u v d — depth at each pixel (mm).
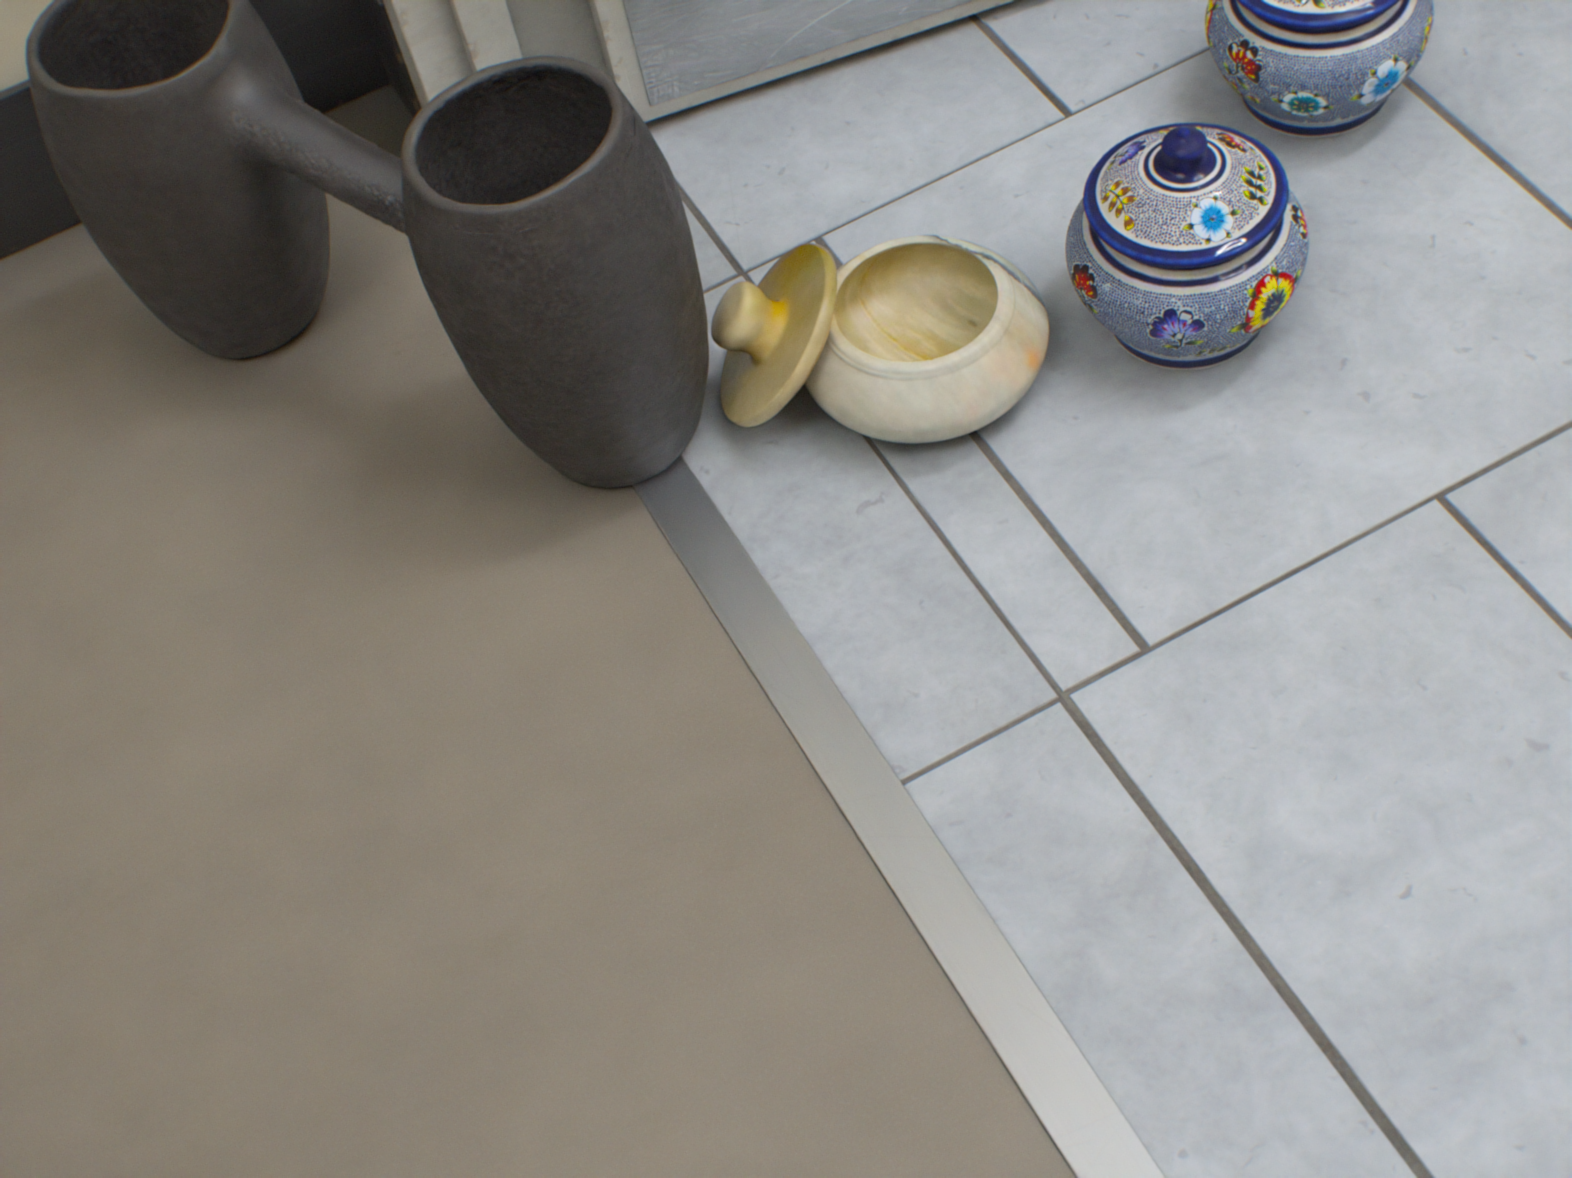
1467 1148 868
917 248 1151
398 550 1136
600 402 1057
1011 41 1303
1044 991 935
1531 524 1041
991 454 1117
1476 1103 878
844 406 1104
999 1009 931
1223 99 1246
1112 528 1076
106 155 1087
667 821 1014
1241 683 1012
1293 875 950
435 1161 930
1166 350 1100
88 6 1134
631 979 968
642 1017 956
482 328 1023
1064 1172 886
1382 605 1026
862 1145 906
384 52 1320
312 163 1087
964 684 1034
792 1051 936
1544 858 937
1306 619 1028
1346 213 1179
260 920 1014
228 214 1123
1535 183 1172
